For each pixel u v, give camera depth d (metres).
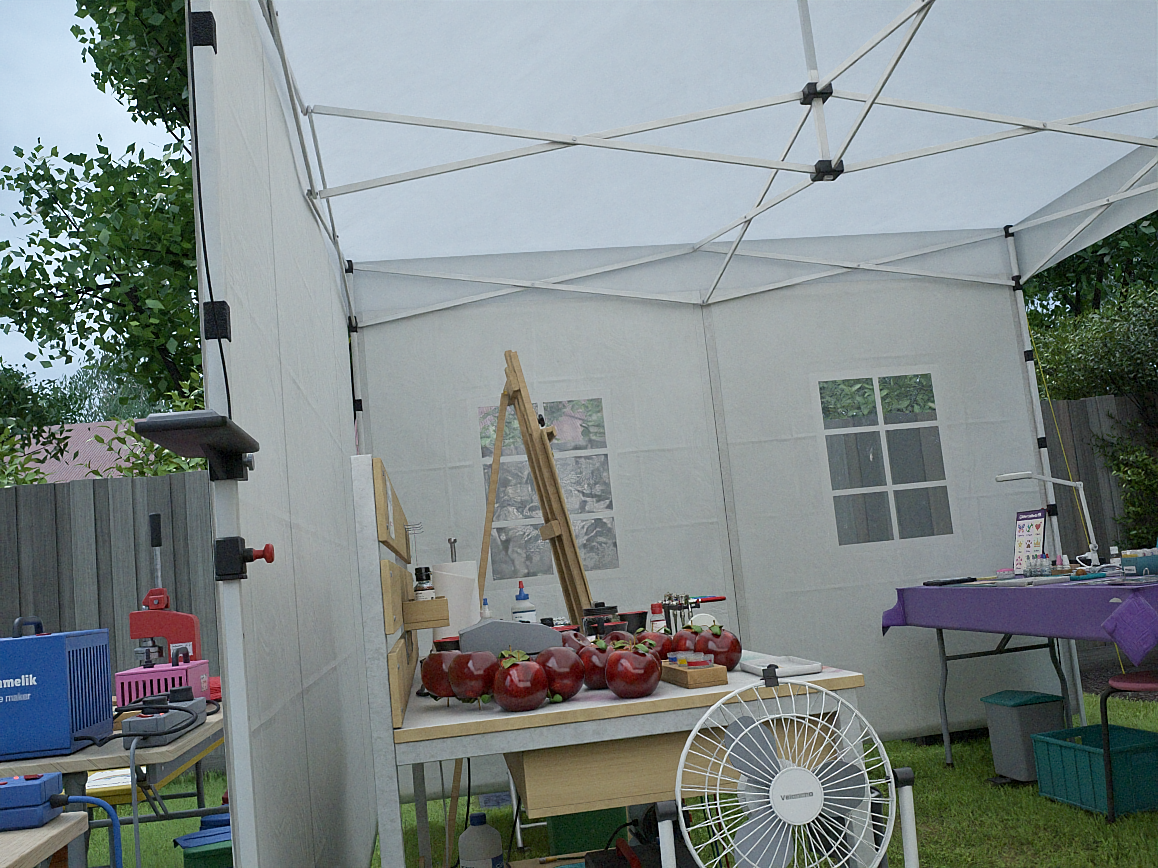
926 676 4.543
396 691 1.403
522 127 3.946
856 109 4.112
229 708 1.339
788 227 4.687
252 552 1.319
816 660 4.490
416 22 2.869
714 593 4.472
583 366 4.531
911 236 4.842
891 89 4.044
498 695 1.456
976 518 4.674
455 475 4.392
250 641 1.532
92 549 5.833
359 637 3.647
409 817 4.327
